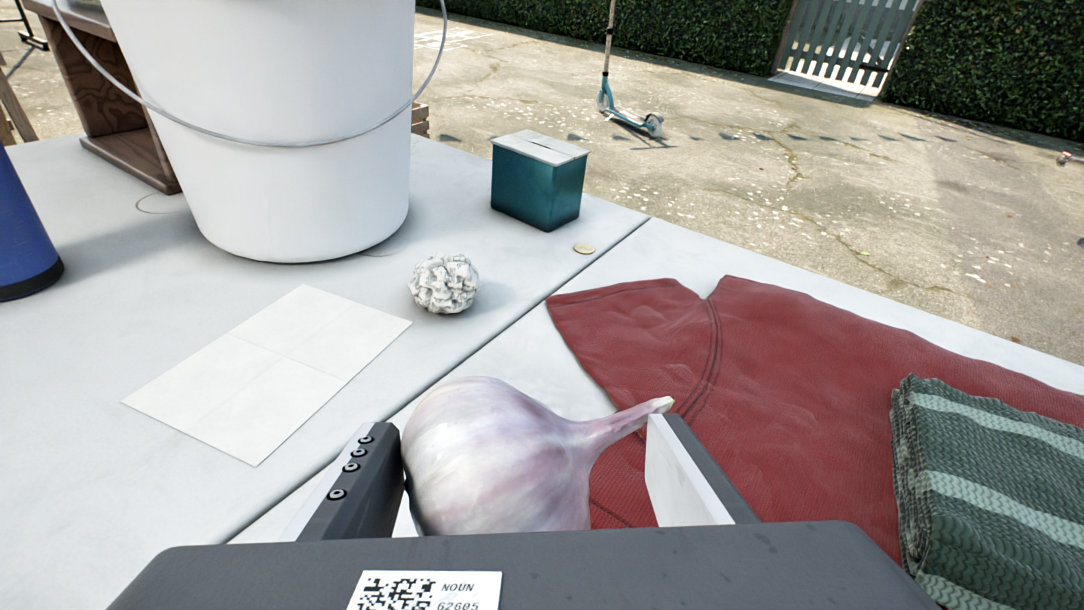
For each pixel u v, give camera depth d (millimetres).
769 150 3474
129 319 452
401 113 530
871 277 2173
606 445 133
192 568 64
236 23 393
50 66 3572
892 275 2204
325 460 357
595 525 327
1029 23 4260
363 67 458
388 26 463
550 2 6481
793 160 3347
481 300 521
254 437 363
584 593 60
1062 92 4342
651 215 2477
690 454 111
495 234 636
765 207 2679
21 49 3855
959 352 522
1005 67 4459
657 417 131
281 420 377
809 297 529
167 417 370
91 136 728
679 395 422
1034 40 4297
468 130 3256
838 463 378
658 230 684
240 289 501
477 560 65
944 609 299
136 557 292
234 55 406
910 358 460
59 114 2858
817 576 62
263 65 415
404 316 489
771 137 3729
